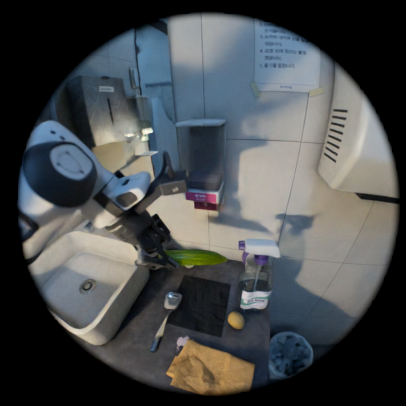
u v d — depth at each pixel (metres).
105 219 0.256
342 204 0.448
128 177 0.287
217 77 0.375
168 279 0.596
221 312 0.487
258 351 0.388
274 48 0.314
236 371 0.331
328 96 0.335
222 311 0.490
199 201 0.452
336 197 0.443
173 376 0.331
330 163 0.338
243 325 0.429
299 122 0.380
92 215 0.249
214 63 0.361
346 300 0.635
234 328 0.445
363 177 0.280
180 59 0.371
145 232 0.326
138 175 0.280
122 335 0.425
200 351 0.383
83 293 0.516
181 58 0.370
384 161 0.237
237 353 0.388
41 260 0.525
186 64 0.375
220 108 0.410
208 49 0.347
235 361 0.354
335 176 0.313
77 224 0.734
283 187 0.471
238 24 0.304
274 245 0.370
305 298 0.684
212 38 0.333
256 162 0.455
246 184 0.494
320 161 0.393
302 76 0.329
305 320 0.772
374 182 0.282
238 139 0.437
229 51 0.340
